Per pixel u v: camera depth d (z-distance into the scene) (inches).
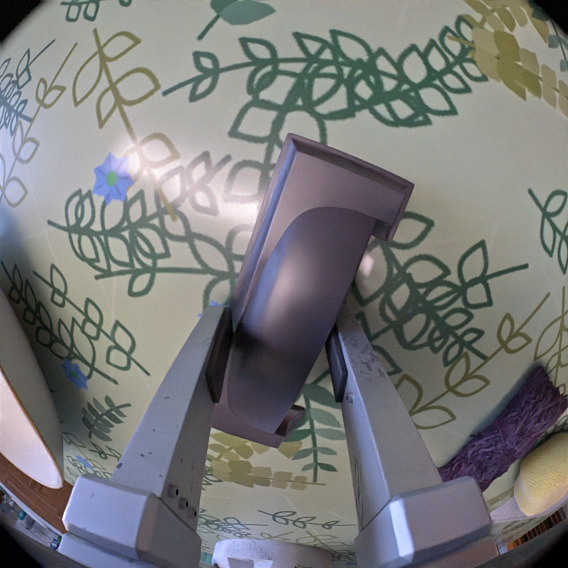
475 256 3.58
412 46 2.65
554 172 2.92
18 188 3.73
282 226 3.09
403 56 2.73
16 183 3.69
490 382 4.31
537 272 3.53
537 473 4.17
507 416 4.08
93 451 6.37
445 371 4.27
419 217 3.49
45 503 47.59
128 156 3.48
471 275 3.68
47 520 42.84
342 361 2.83
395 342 4.14
